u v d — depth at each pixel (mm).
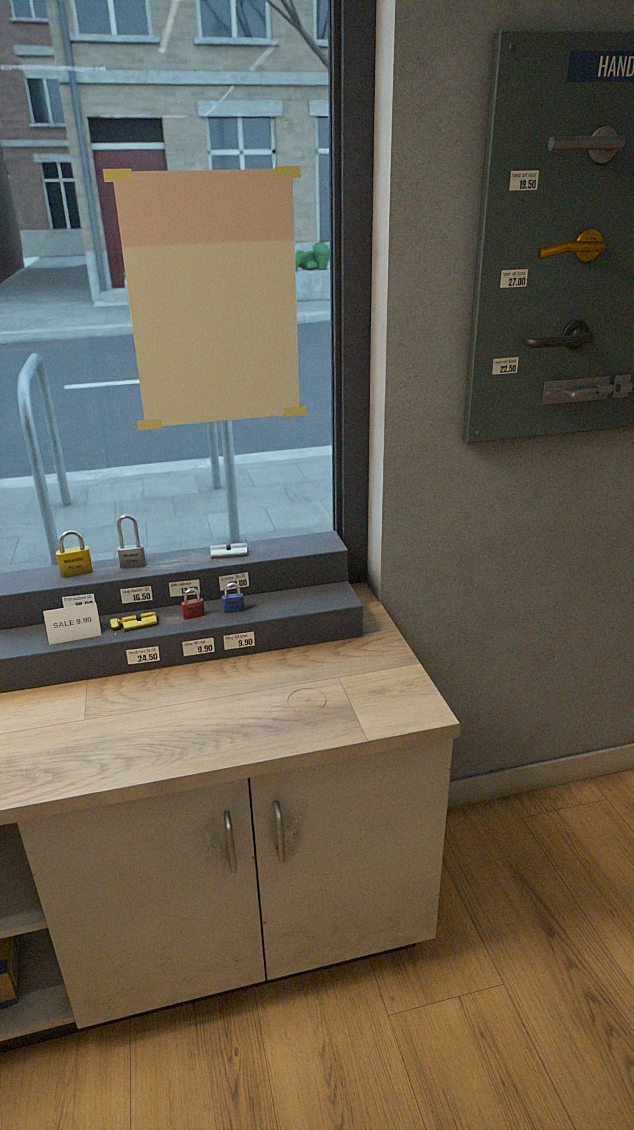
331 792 1155
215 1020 1359
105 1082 1269
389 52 1068
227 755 1084
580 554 1561
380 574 1458
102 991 1235
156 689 1235
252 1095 1245
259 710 1178
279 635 1320
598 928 1511
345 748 1100
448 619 1552
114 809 1062
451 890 1601
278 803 1130
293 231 1230
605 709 1804
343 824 1195
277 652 1328
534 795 1848
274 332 1298
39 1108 1237
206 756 1083
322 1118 1212
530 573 1550
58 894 1110
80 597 1297
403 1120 1207
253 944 1277
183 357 1279
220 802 1107
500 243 1194
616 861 1660
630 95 1140
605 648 1707
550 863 1659
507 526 1481
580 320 1284
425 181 1143
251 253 1229
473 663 1626
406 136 1107
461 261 1214
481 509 1447
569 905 1561
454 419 1343
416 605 1514
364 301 1288
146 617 1293
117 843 1093
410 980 1419
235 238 1212
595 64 1107
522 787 1845
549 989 1398
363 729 1130
